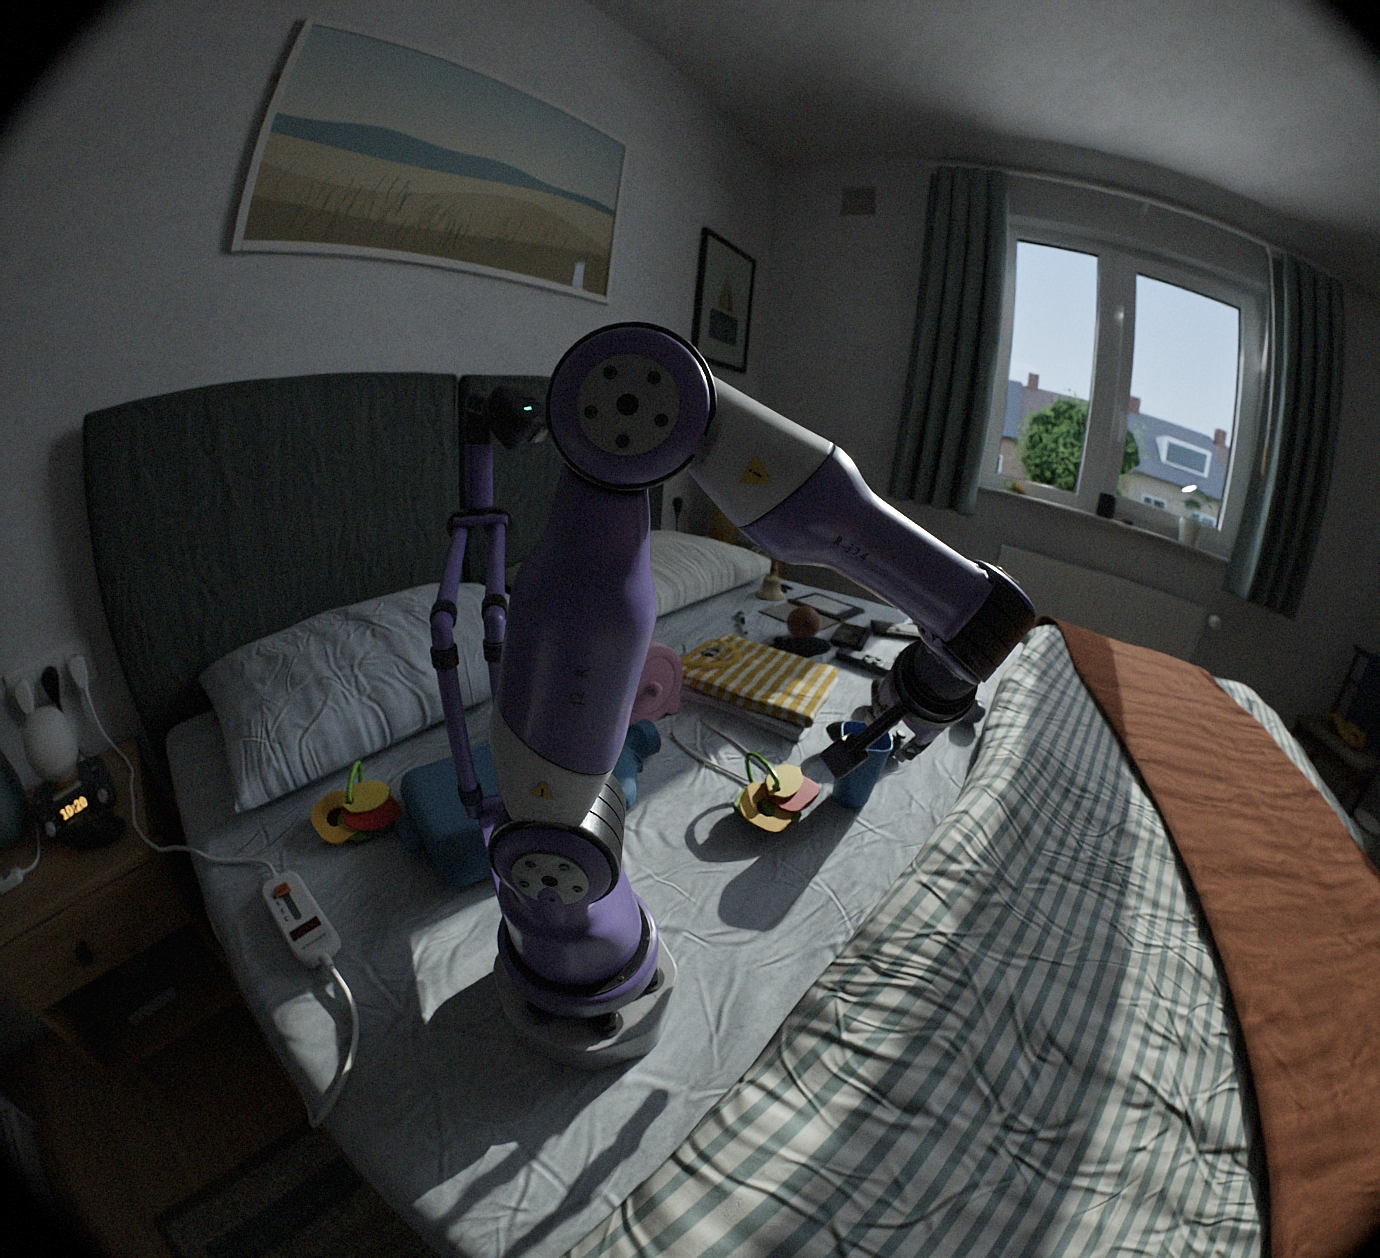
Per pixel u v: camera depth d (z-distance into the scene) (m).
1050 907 0.383
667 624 1.146
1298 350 0.869
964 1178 0.170
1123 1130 0.166
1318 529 1.004
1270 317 0.907
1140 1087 0.194
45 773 0.252
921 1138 0.201
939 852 0.412
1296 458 0.993
